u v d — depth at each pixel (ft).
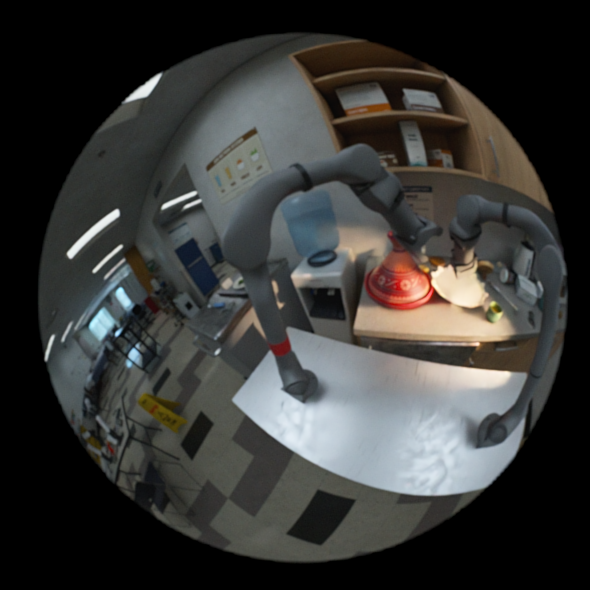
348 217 2.862
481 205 0.450
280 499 1.694
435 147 1.131
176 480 1.665
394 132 1.308
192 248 9.488
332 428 1.090
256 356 3.123
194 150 2.579
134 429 3.223
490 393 0.569
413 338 1.613
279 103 1.470
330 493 1.702
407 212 0.796
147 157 2.173
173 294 13.014
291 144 2.150
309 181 0.594
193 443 3.196
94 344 11.715
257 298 0.803
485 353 1.268
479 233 0.610
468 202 0.527
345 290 2.728
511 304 0.953
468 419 0.569
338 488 1.779
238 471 2.453
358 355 1.593
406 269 1.579
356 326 1.964
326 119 1.076
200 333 2.623
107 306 17.110
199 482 1.899
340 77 0.532
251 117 1.786
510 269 1.224
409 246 0.999
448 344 1.424
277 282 3.689
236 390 4.839
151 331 11.791
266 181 0.542
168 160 2.912
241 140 2.256
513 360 0.907
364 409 1.136
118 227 4.671
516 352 0.822
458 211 0.661
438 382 1.006
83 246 2.197
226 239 0.561
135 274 10.995
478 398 0.637
